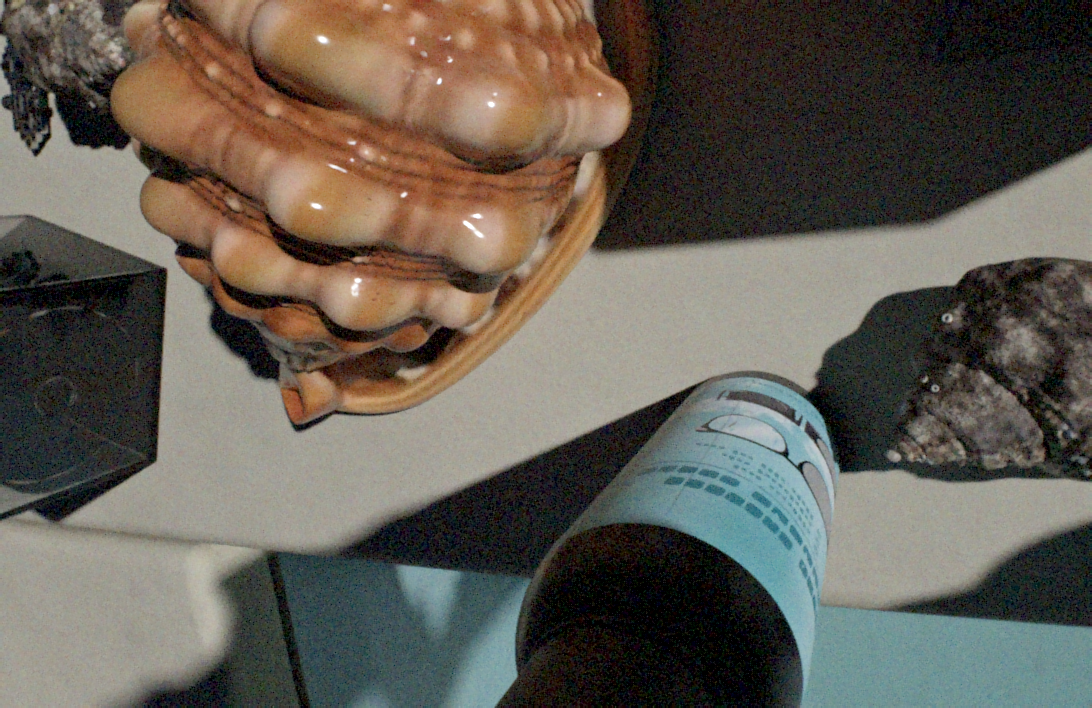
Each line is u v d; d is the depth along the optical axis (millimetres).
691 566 89
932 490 163
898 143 152
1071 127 139
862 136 155
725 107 165
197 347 251
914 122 150
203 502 266
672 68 168
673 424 142
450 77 111
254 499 254
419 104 111
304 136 114
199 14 113
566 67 128
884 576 171
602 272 185
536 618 94
